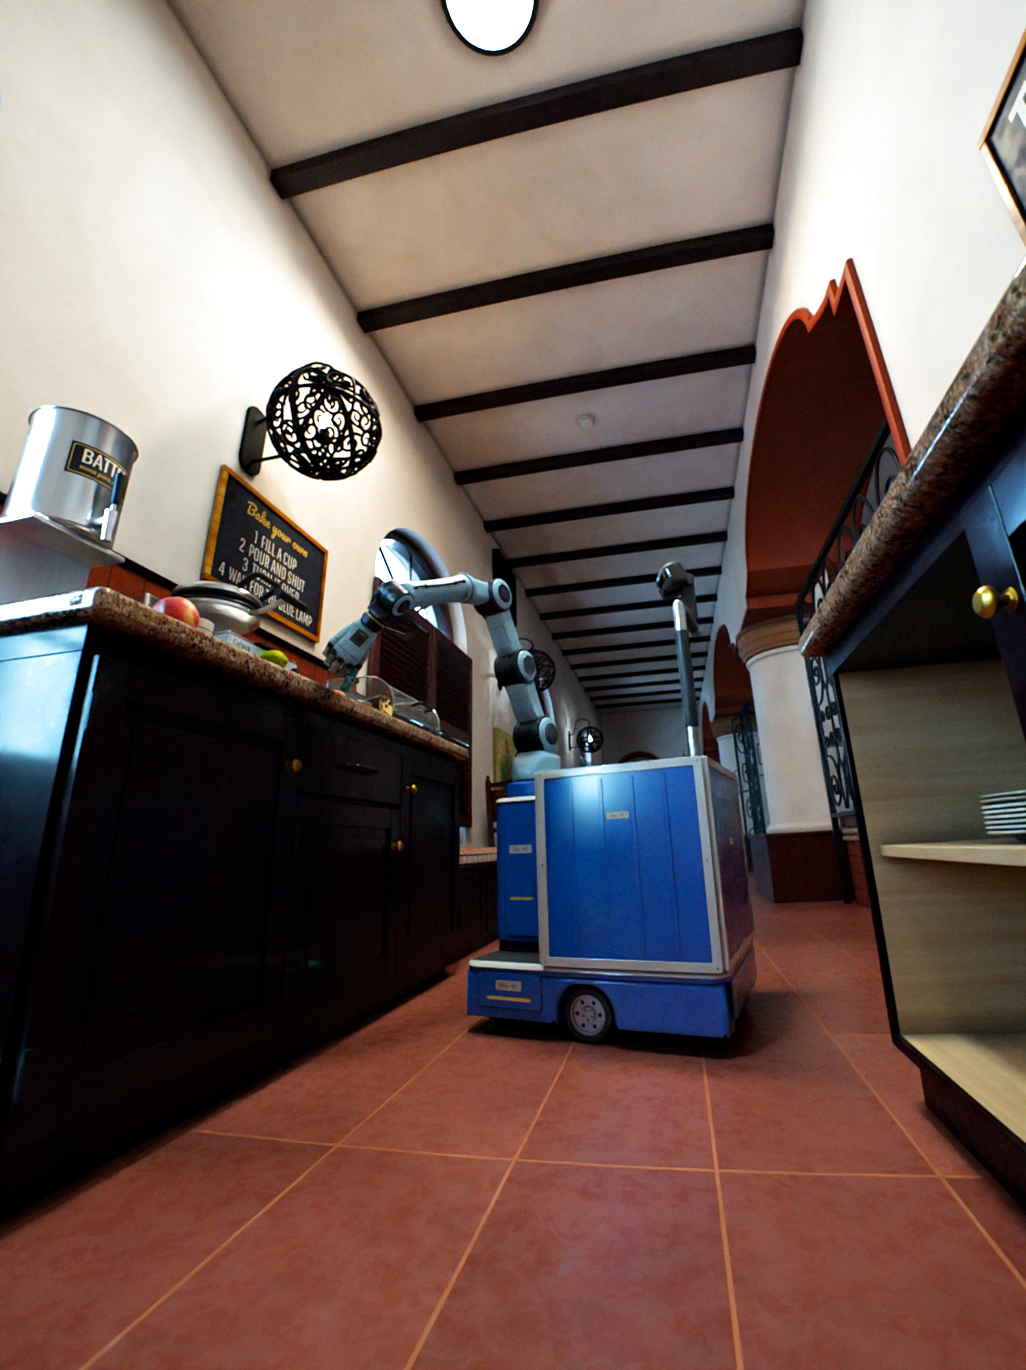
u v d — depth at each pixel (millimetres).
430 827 2067
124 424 1558
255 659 1201
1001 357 455
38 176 1346
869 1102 973
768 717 4691
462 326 3145
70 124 1437
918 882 1032
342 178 2326
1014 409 507
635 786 1455
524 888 1668
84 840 822
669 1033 1274
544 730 1868
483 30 1876
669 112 2196
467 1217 715
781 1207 705
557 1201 744
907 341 1498
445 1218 714
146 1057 876
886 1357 481
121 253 1579
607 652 8742
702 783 1383
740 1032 1385
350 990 1457
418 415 3718
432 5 1862
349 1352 513
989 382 478
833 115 1774
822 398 3224
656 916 1349
